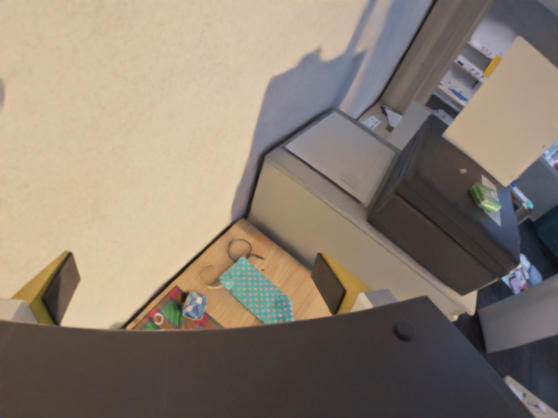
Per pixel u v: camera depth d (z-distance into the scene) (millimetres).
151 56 180
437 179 384
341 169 568
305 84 499
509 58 330
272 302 572
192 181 382
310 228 594
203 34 209
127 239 316
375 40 686
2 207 129
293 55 378
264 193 614
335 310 99
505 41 2170
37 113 123
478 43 2320
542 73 308
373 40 670
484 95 402
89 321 329
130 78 177
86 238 241
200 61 233
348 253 569
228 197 554
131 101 194
